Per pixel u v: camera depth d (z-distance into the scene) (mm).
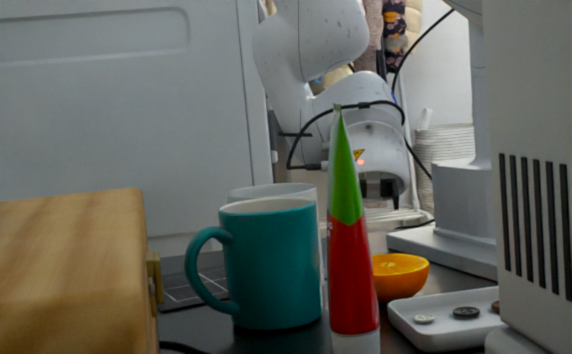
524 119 374
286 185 786
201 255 939
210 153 1079
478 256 749
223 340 621
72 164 1048
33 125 1035
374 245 912
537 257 376
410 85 4274
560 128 342
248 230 620
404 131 3995
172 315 702
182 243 1089
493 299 646
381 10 3639
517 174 387
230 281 642
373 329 548
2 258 373
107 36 1045
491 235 790
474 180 795
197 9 1057
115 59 1045
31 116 1033
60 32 1034
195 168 1077
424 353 555
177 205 1078
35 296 295
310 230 635
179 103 1065
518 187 388
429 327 603
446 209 845
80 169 1051
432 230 885
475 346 553
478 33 805
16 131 1032
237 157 1086
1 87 1023
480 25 720
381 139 793
